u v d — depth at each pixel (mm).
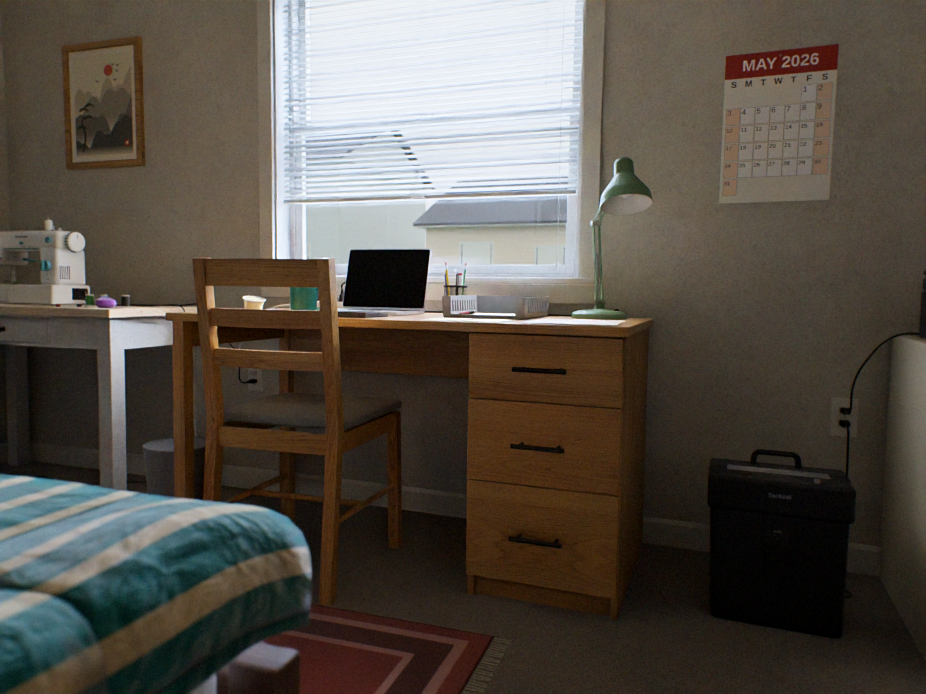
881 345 1977
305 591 740
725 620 1785
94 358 3136
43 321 2546
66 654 491
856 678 1534
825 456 2125
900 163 2011
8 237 2767
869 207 2044
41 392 3262
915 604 1698
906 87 1995
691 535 2265
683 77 2198
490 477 1841
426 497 2590
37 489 831
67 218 3138
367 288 2406
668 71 2212
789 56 2088
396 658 1565
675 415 2270
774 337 2153
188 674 579
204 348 1914
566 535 1779
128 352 3065
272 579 692
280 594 702
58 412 3232
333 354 1796
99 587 550
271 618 688
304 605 738
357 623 1724
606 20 2269
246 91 2767
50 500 789
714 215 2191
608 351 1712
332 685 1457
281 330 2674
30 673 467
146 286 3007
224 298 2868
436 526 2446
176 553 615
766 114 2119
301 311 1812
